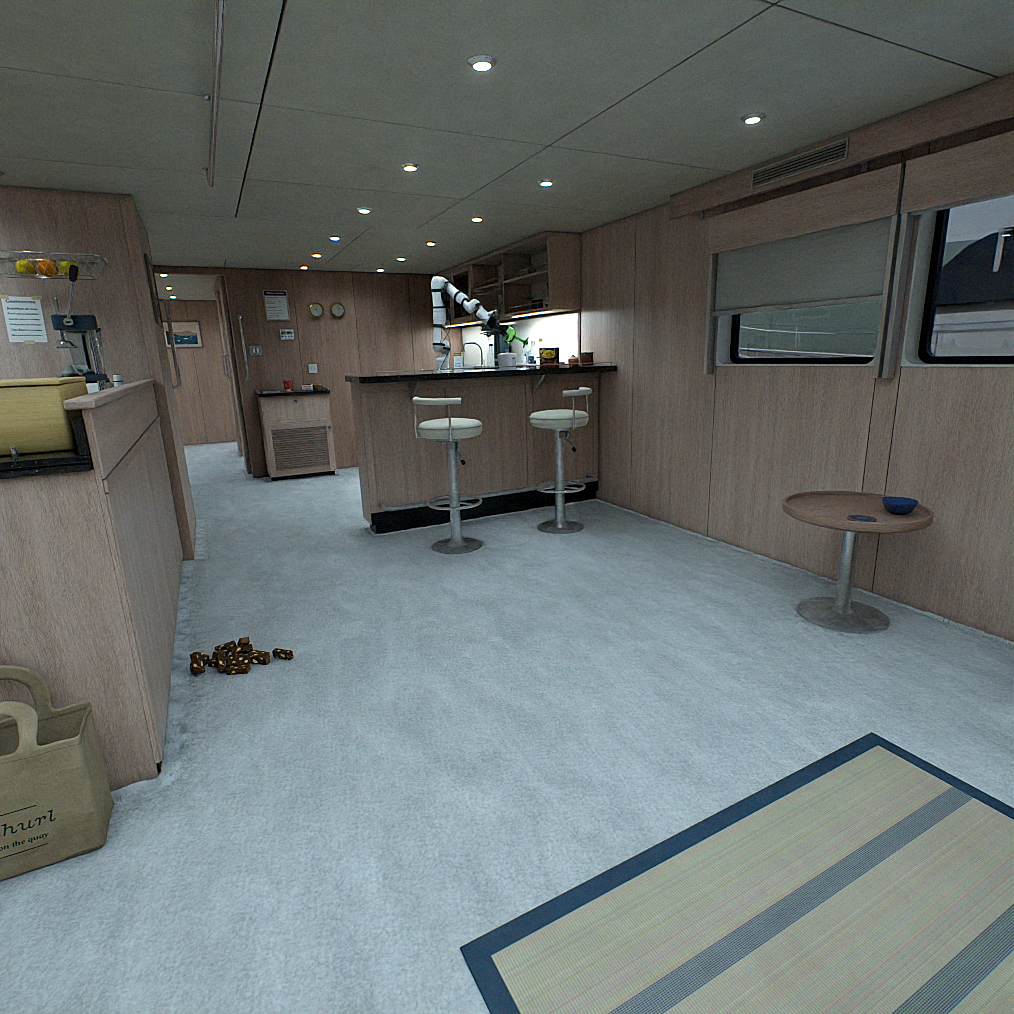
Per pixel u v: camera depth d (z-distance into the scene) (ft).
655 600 8.749
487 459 13.119
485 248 15.484
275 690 6.677
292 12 4.718
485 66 5.618
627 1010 3.314
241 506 15.249
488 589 9.356
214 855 4.466
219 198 9.985
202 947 3.765
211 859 4.431
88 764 4.523
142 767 5.232
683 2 4.750
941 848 4.305
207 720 6.157
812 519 7.325
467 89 6.183
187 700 6.534
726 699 6.237
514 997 3.399
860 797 4.812
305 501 15.570
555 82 6.087
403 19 4.864
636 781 5.093
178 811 4.917
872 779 5.006
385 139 7.526
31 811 4.279
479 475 13.112
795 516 7.573
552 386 13.483
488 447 13.069
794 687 6.416
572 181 9.644
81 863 4.432
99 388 8.044
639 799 4.888
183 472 12.062
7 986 3.565
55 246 9.316
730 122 7.322
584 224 12.939
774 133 7.751
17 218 9.046
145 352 10.141
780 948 3.628
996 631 7.349
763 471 10.156
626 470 13.562
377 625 8.219
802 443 9.407
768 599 8.660
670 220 11.271
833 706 6.058
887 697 6.182
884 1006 3.293
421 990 3.469
